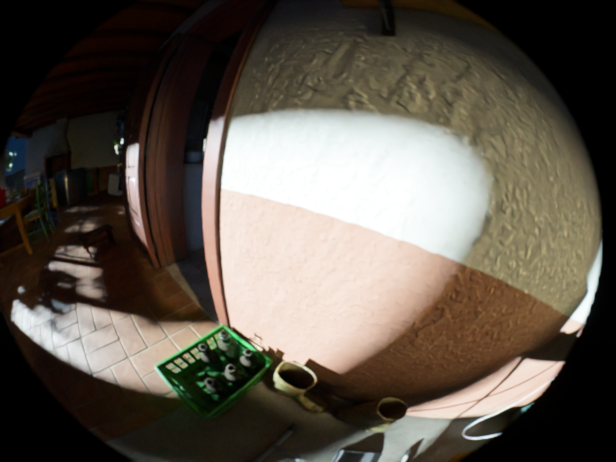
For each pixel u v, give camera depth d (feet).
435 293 0.648
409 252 0.689
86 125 4.910
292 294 1.181
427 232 0.620
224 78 0.857
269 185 0.999
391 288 0.780
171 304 2.677
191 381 1.353
